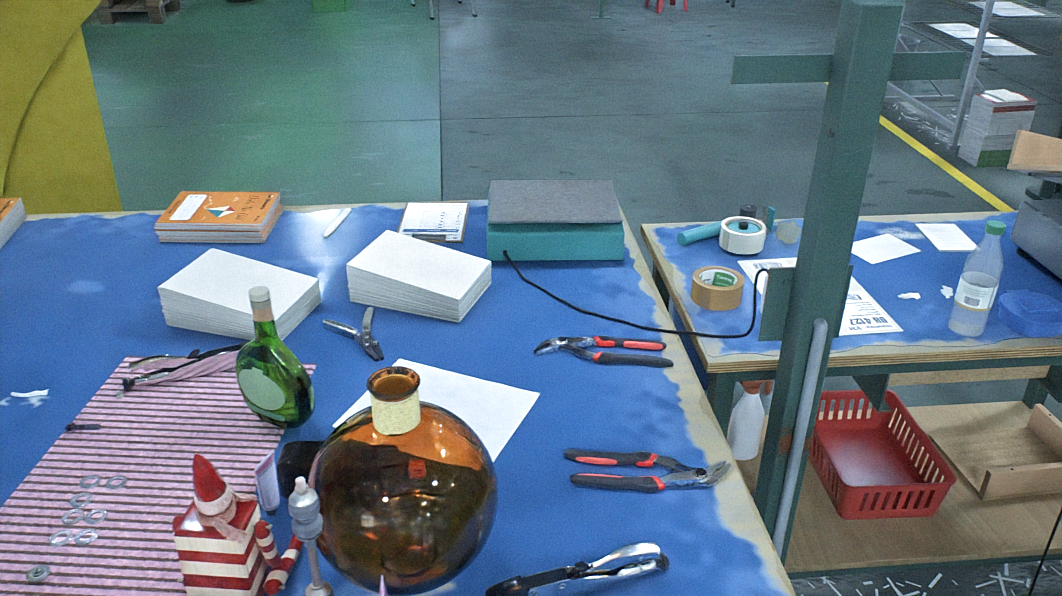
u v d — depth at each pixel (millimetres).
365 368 1562
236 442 1376
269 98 5480
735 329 1684
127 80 5811
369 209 2165
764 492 1578
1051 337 1665
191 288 1647
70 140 2691
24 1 2451
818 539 1995
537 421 1432
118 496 1268
